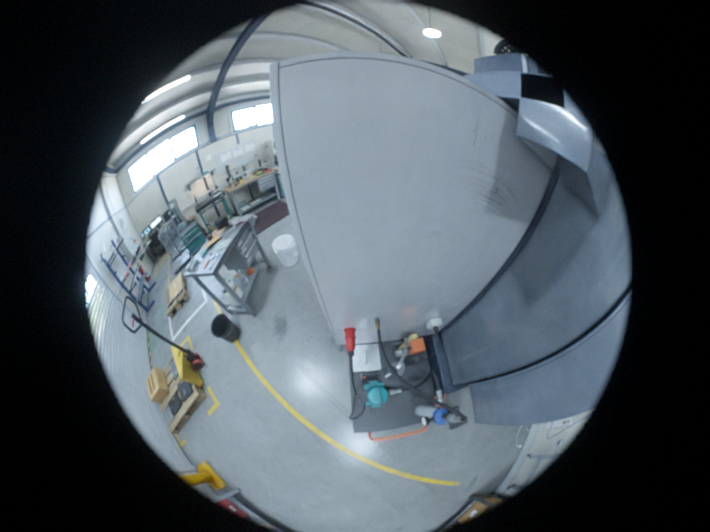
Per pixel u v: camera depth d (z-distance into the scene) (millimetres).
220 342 1308
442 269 517
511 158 201
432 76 106
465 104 138
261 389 1068
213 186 2418
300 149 222
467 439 664
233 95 1852
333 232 376
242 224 1365
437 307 759
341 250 422
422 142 221
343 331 892
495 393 431
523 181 238
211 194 2476
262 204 3635
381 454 717
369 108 173
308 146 220
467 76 119
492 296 627
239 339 1381
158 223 2138
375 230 380
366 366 1036
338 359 1356
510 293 504
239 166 2701
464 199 313
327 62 93
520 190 263
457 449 613
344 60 92
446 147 222
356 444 798
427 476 451
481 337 679
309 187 284
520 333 413
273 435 762
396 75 117
